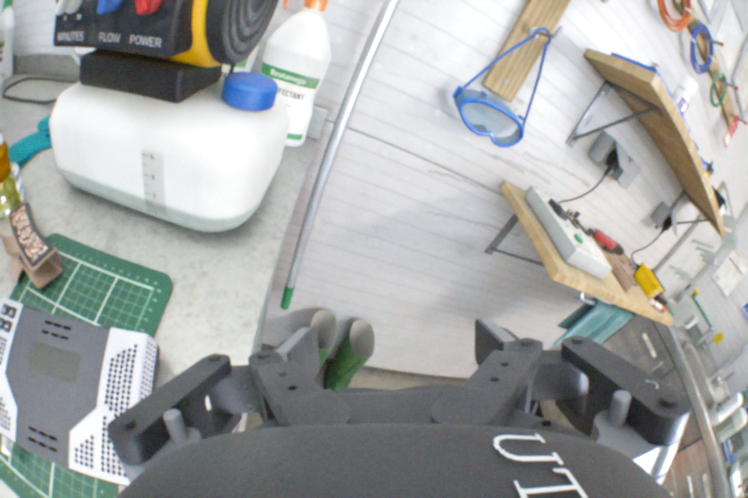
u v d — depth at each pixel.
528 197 0.579
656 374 0.745
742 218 0.702
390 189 0.635
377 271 0.801
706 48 0.316
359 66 0.412
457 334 1.046
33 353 0.082
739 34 0.229
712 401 0.600
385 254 0.761
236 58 0.215
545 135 0.553
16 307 0.084
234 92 0.227
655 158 0.573
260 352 0.095
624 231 0.749
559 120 0.529
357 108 0.514
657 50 0.382
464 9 0.395
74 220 0.188
